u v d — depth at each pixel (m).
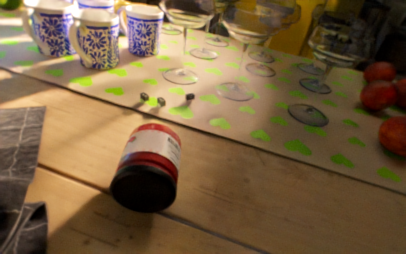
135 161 0.236
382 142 0.416
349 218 0.299
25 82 0.430
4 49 0.510
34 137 0.320
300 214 0.292
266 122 0.438
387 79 0.631
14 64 0.467
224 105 0.463
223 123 0.415
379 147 0.429
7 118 0.342
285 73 0.645
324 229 0.280
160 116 0.403
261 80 0.583
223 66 0.617
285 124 0.443
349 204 0.317
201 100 0.465
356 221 0.297
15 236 0.213
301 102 0.523
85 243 0.228
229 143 0.380
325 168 0.362
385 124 0.413
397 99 0.514
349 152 0.403
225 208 0.283
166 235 0.247
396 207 0.325
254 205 0.293
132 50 0.586
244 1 1.436
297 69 0.684
